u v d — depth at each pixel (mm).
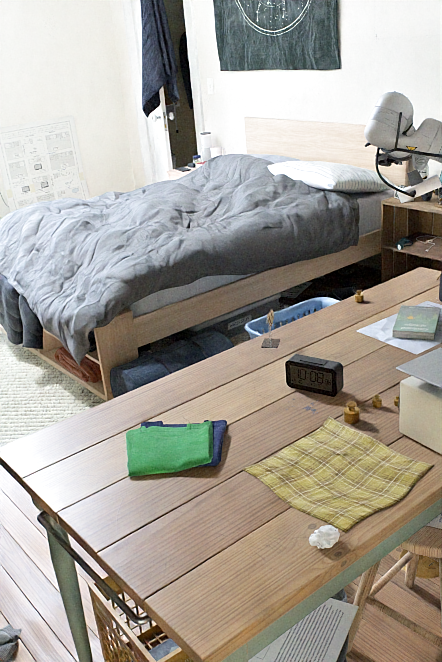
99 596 1725
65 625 2015
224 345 3205
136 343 3194
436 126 1322
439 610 1950
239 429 1510
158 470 1378
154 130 5852
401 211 4019
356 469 1342
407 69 3922
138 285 3057
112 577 1162
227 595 1077
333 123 4395
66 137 6020
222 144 5394
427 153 1281
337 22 4191
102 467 1423
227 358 1831
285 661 1300
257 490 1310
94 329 3041
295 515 1235
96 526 1254
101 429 1559
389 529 1198
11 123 5708
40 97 5802
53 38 5739
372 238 4061
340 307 2080
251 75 4905
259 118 4904
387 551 1302
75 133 6069
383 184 4007
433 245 3916
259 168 4304
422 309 1959
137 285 3053
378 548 1279
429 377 1330
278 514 1243
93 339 3262
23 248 3572
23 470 1437
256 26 4682
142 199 3876
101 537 1226
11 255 3618
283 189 3908
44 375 3500
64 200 4142
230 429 1513
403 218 4048
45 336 3678
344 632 1349
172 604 1070
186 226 3555
